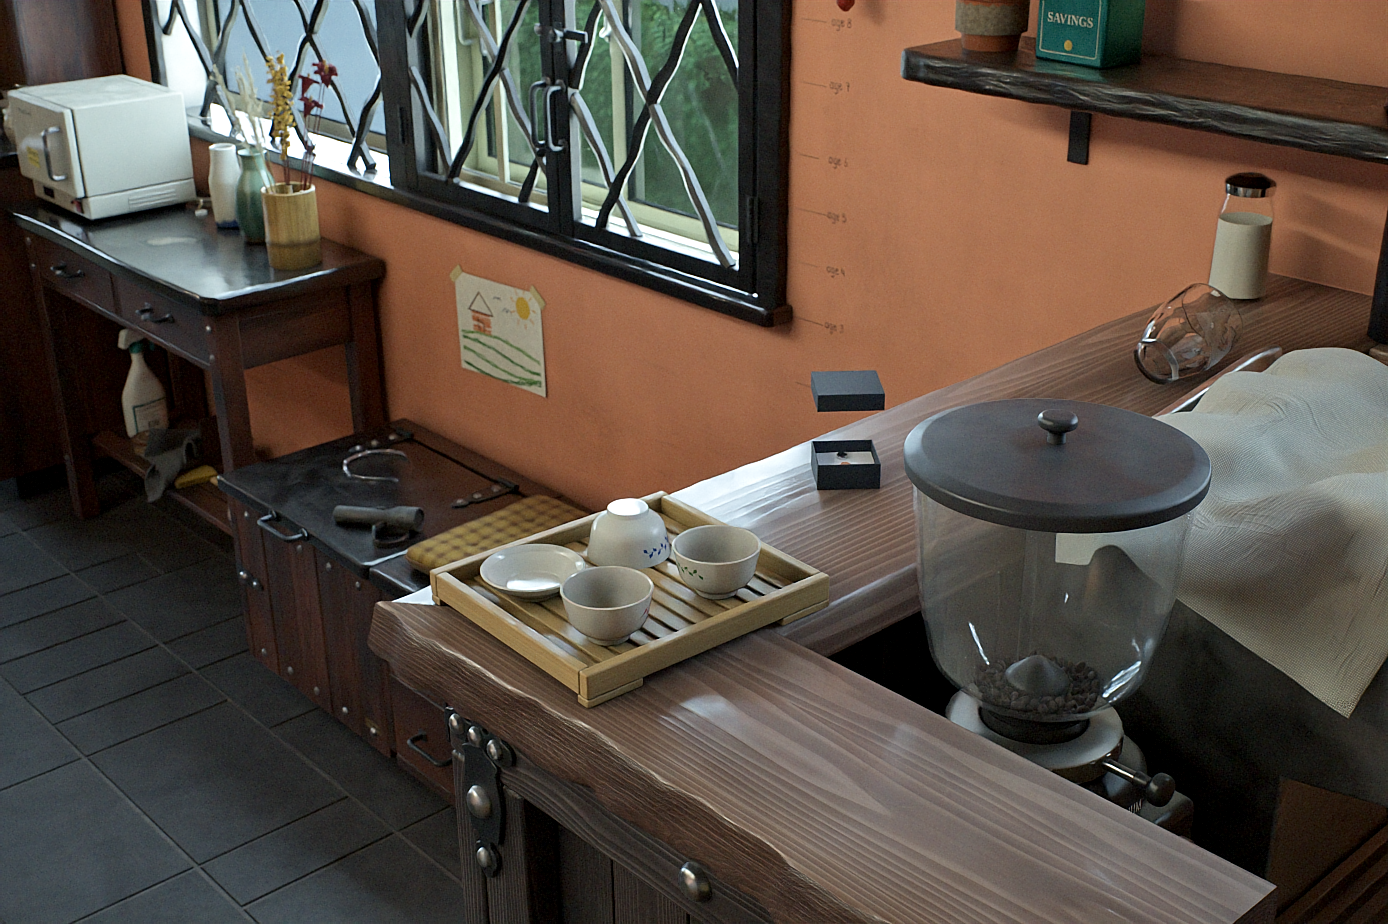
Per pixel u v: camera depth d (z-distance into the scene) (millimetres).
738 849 949
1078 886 892
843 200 2375
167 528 4016
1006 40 1946
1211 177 1929
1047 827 941
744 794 973
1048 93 1827
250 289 3178
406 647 1160
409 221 3259
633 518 1210
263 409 3986
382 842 2860
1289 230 1874
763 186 2457
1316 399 1319
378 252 3381
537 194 2998
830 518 1316
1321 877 1345
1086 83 1787
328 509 3040
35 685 3351
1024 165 2122
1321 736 1143
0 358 4016
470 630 1156
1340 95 1694
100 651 3474
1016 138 2119
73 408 3961
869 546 1270
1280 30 1816
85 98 3598
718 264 2580
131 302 3465
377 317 3457
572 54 2722
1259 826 1203
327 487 3130
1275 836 1198
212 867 2801
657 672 1101
